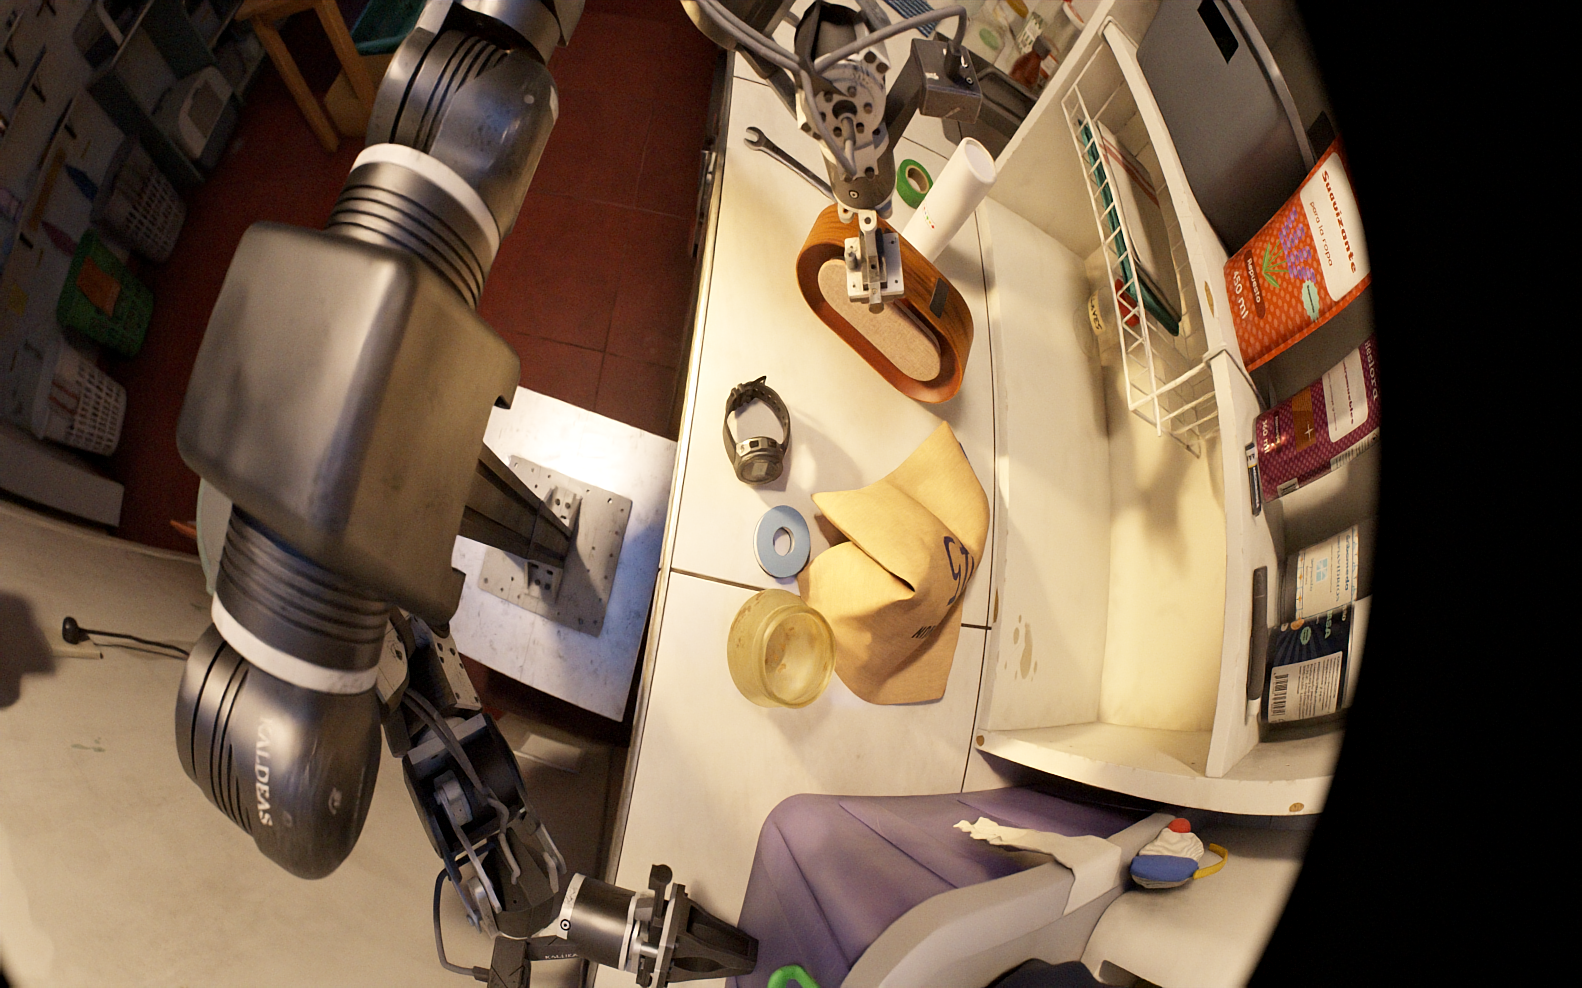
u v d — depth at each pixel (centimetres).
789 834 32.6
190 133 149.5
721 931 27.1
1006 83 45.2
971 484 42.1
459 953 35.9
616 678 85.1
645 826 39.0
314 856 15.0
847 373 47.7
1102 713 35.6
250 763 14.4
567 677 85.2
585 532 89.6
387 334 16.1
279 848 14.1
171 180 169.5
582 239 157.1
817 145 54.0
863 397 47.1
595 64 175.3
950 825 28.3
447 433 22.4
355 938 31.1
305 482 14.5
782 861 30.0
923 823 29.6
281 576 16.5
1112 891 11.5
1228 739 8.1
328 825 15.8
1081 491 42.6
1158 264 25.8
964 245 51.3
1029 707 37.8
